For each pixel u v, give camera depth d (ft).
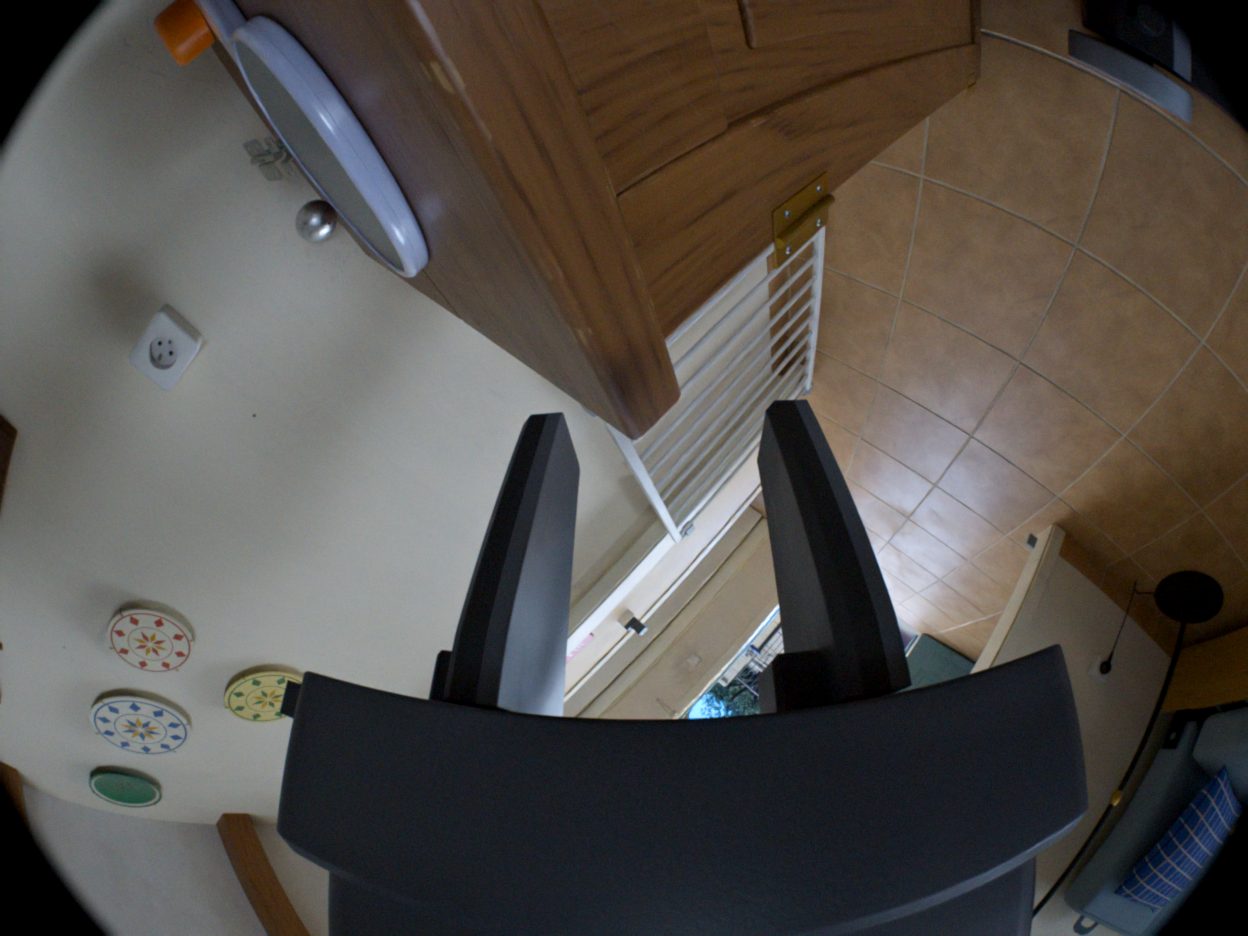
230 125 0.633
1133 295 1.105
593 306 0.339
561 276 0.300
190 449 1.096
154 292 0.733
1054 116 0.857
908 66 0.510
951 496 3.936
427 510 2.257
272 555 1.608
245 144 0.595
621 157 0.312
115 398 0.741
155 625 1.076
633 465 2.596
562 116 0.217
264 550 1.562
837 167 0.550
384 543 2.136
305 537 1.724
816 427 0.247
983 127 1.270
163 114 0.397
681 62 0.276
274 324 1.181
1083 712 1.857
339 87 0.225
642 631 5.362
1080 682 2.012
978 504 3.622
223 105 0.563
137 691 1.037
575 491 0.316
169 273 0.752
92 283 0.492
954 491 3.837
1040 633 2.419
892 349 3.250
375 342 1.551
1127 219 0.870
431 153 0.239
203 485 1.197
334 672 2.277
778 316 2.938
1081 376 1.789
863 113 0.508
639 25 0.228
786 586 0.235
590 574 4.034
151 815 1.026
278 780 2.230
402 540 2.225
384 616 2.405
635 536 4.098
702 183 0.392
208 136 0.594
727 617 8.898
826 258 3.056
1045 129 0.963
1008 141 1.212
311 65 0.195
